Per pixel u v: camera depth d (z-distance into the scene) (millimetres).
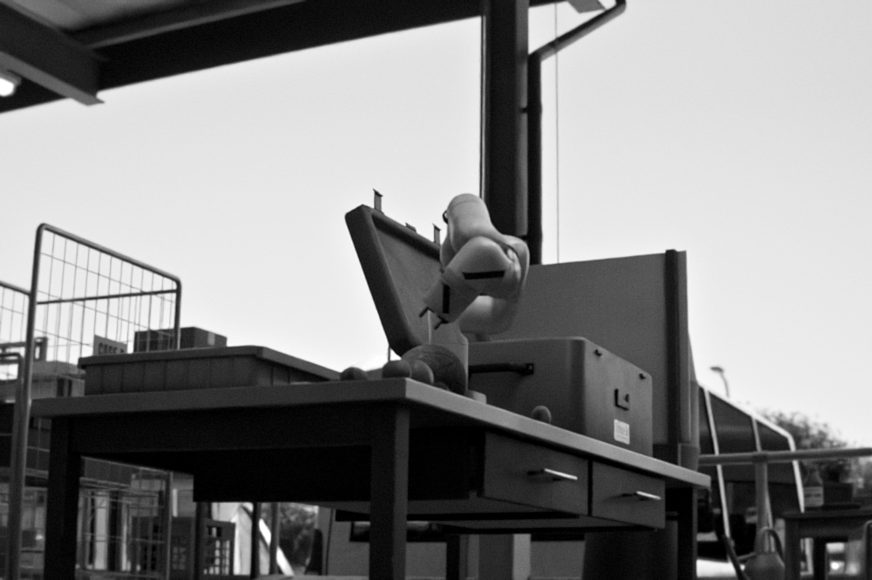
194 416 2410
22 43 8332
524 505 2658
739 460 5477
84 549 6882
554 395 3155
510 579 5617
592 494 2969
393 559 2166
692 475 3591
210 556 5861
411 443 2533
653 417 3865
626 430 3413
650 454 3588
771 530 5018
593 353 3230
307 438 2296
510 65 6157
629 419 3444
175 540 5881
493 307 2844
